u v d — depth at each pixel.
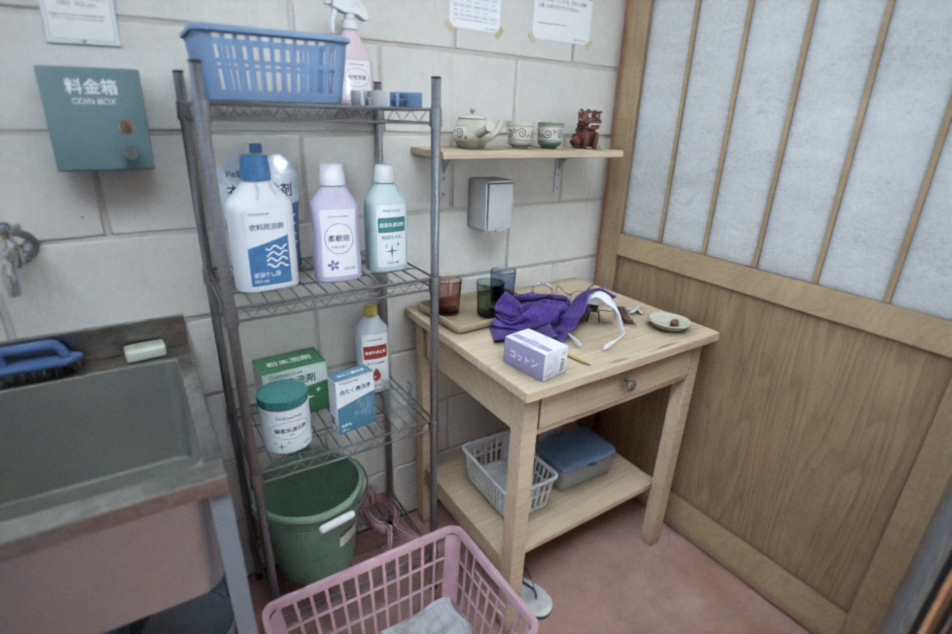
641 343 1.264
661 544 1.627
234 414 1.253
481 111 1.379
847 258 1.134
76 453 1.032
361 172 1.257
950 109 0.936
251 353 1.257
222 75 1.033
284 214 0.959
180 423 1.124
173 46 0.974
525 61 1.402
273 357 1.238
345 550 1.295
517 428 1.105
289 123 1.132
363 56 1.091
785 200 1.225
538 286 1.664
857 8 1.034
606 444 1.602
